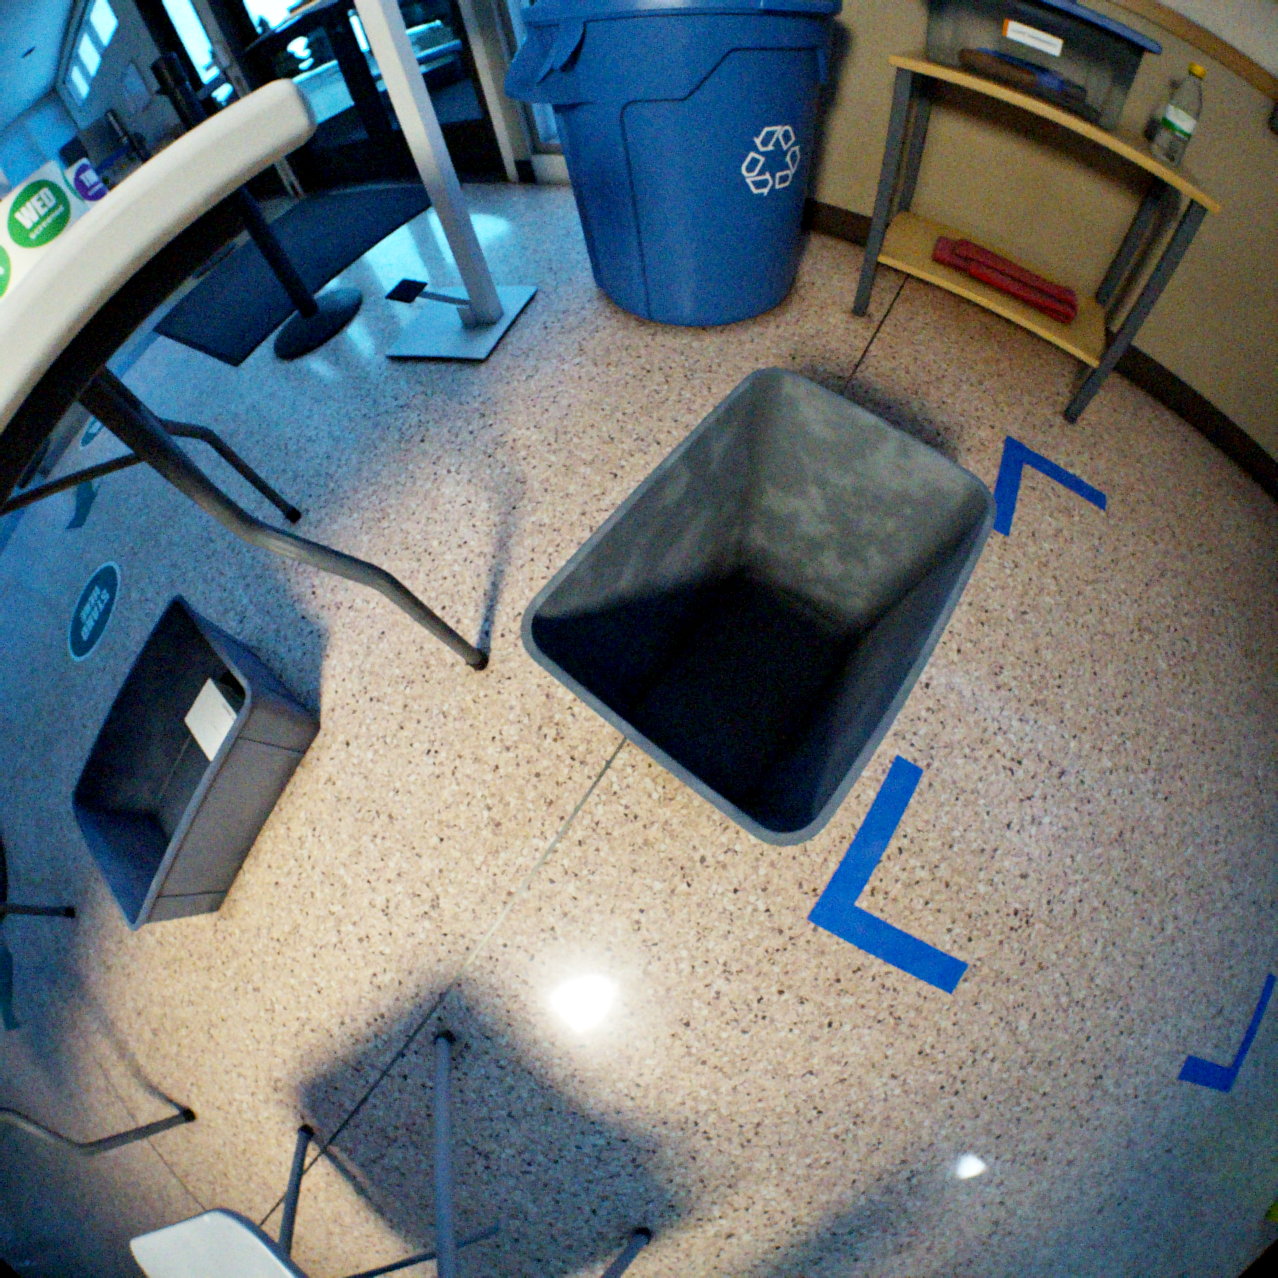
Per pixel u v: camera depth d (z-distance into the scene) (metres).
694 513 0.532
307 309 1.235
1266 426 0.622
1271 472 0.675
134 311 0.169
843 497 0.541
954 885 0.581
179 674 0.743
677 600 0.636
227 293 1.639
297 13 0.367
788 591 0.770
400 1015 0.586
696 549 0.592
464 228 0.879
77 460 1.388
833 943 0.579
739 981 0.575
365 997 0.599
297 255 1.626
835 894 0.605
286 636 0.863
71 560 1.115
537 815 0.696
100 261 0.120
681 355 1.017
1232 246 0.424
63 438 1.548
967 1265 0.263
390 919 0.649
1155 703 0.615
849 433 0.468
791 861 0.632
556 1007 0.583
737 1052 0.532
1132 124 0.411
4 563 1.264
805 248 1.166
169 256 0.169
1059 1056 0.426
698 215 0.776
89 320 0.147
